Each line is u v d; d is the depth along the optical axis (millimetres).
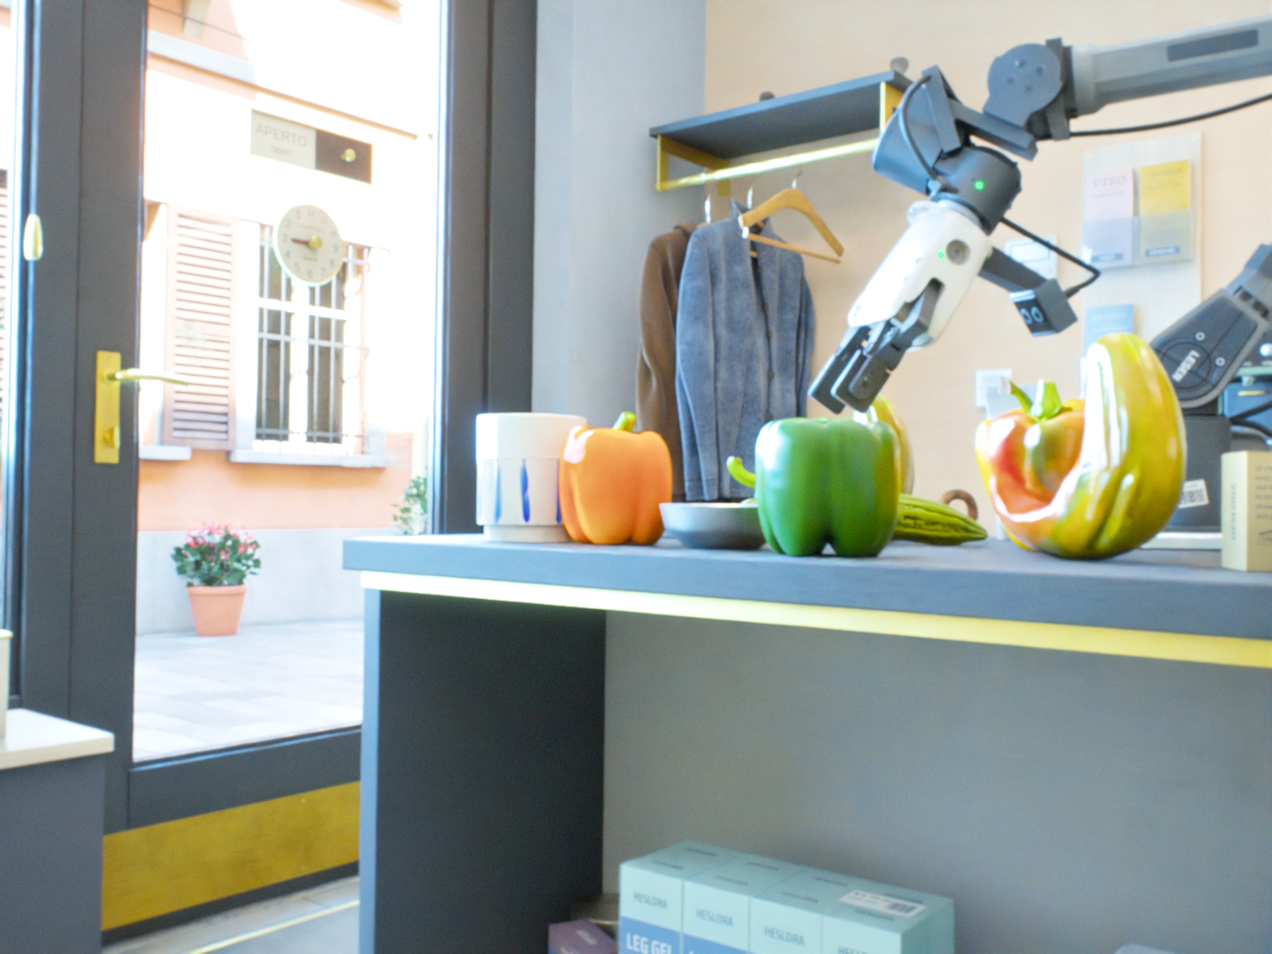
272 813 2442
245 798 2396
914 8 2967
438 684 929
